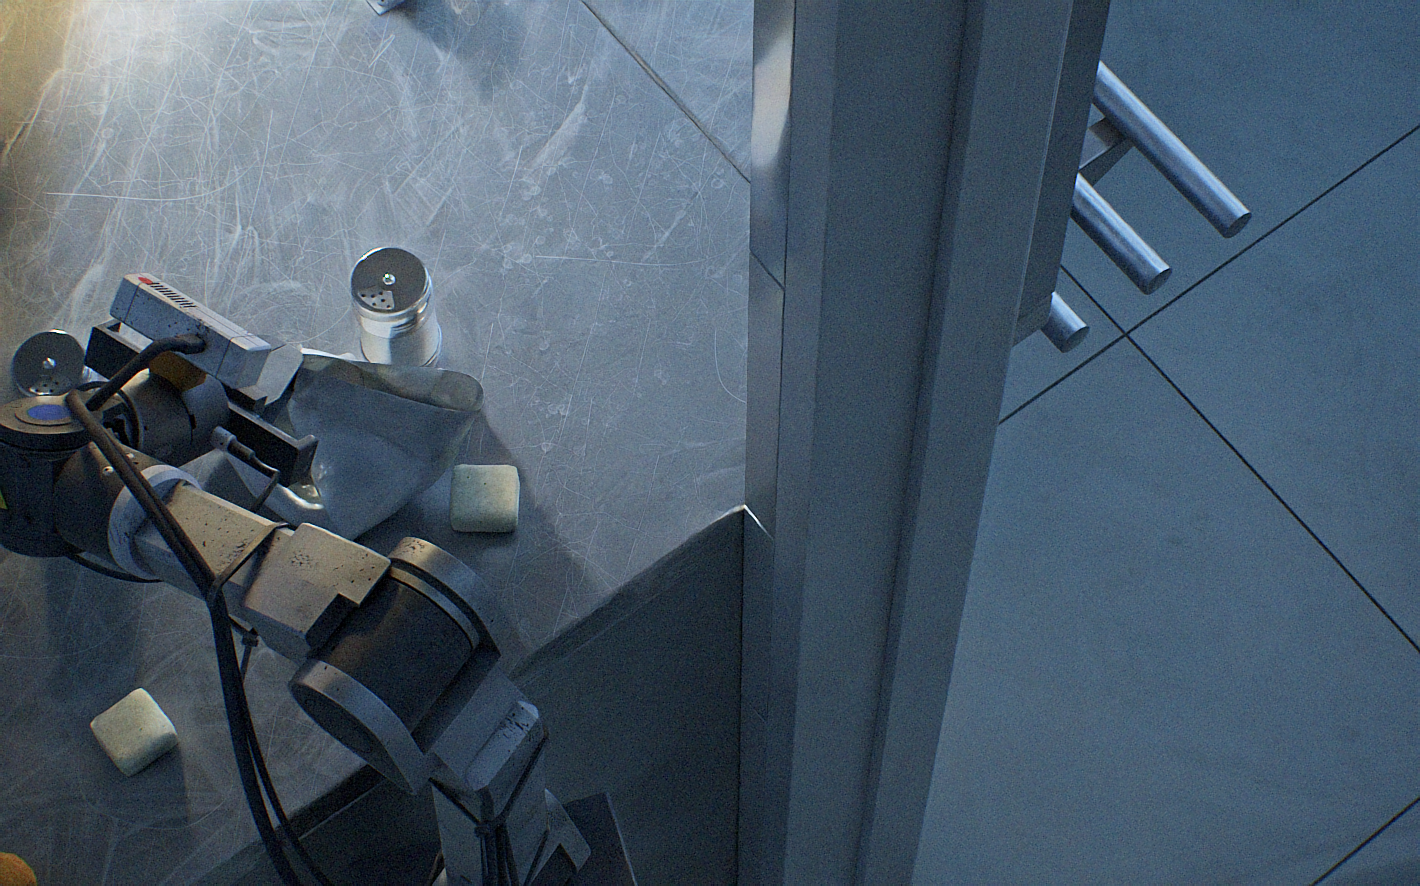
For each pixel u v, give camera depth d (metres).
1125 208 2.943
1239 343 2.868
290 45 1.946
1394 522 2.774
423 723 1.362
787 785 2.079
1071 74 1.611
